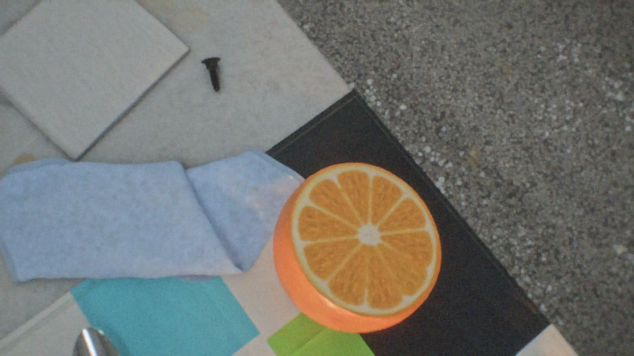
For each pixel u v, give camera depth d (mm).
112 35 416
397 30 1386
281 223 307
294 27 424
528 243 1239
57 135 394
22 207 369
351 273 296
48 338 359
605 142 1305
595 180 1279
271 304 366
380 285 299
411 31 1385
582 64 1361
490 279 370
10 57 411
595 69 1358
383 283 300
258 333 361
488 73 1354
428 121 1319
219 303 366
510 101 1334
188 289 368
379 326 299
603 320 1192
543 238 1242
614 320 1192
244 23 425
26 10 428
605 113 1326
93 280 370
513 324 362
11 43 414
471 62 1362
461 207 1261
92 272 361
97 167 374
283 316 364
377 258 306
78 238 362
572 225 1250
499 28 1388
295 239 295
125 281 370
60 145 393
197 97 408
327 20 1393
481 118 1321
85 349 351
